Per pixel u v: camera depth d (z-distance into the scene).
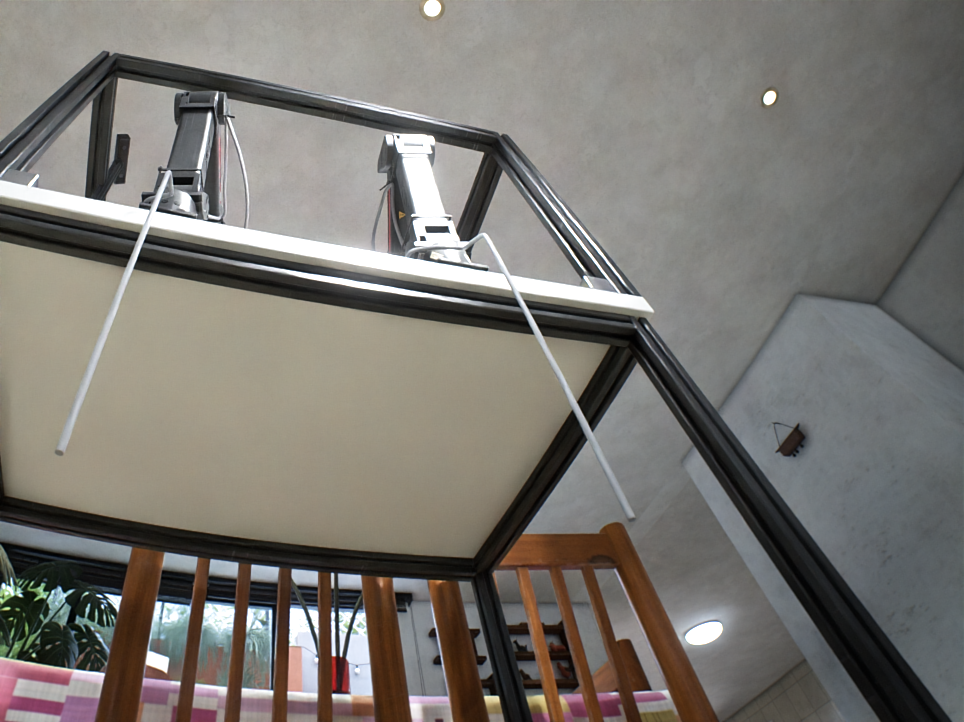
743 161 2.249
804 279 2.517
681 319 2.598
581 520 3.259
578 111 2.160
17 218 0.635
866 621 0.369
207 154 0.942
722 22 2.005
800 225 2.386
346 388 0.770
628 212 2.346
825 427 2.261
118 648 0.796
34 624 2.733
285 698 0.831
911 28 1.995
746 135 2.199
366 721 0.944
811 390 2.369
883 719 0.325
